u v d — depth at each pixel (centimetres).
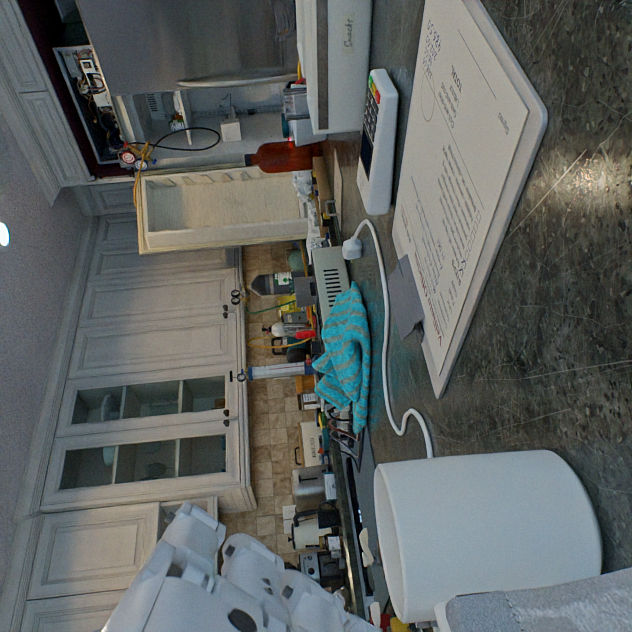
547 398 30.5
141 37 269.1
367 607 209.6
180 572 11.0
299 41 92.9
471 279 39.4
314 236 164.9
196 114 356.0
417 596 25.5
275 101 356.6
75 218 373.2
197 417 292.9
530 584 25.8
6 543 248.0
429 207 48.1
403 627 77.4
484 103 33.7
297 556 278.5
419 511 26.3
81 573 250.5
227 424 286.1
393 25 56.6
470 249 38.8
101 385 307.5
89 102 307.0
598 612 17.2
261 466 309.5
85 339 328.5
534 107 27.8
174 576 10.8
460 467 28.3
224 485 268.6
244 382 305.7
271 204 325.8
